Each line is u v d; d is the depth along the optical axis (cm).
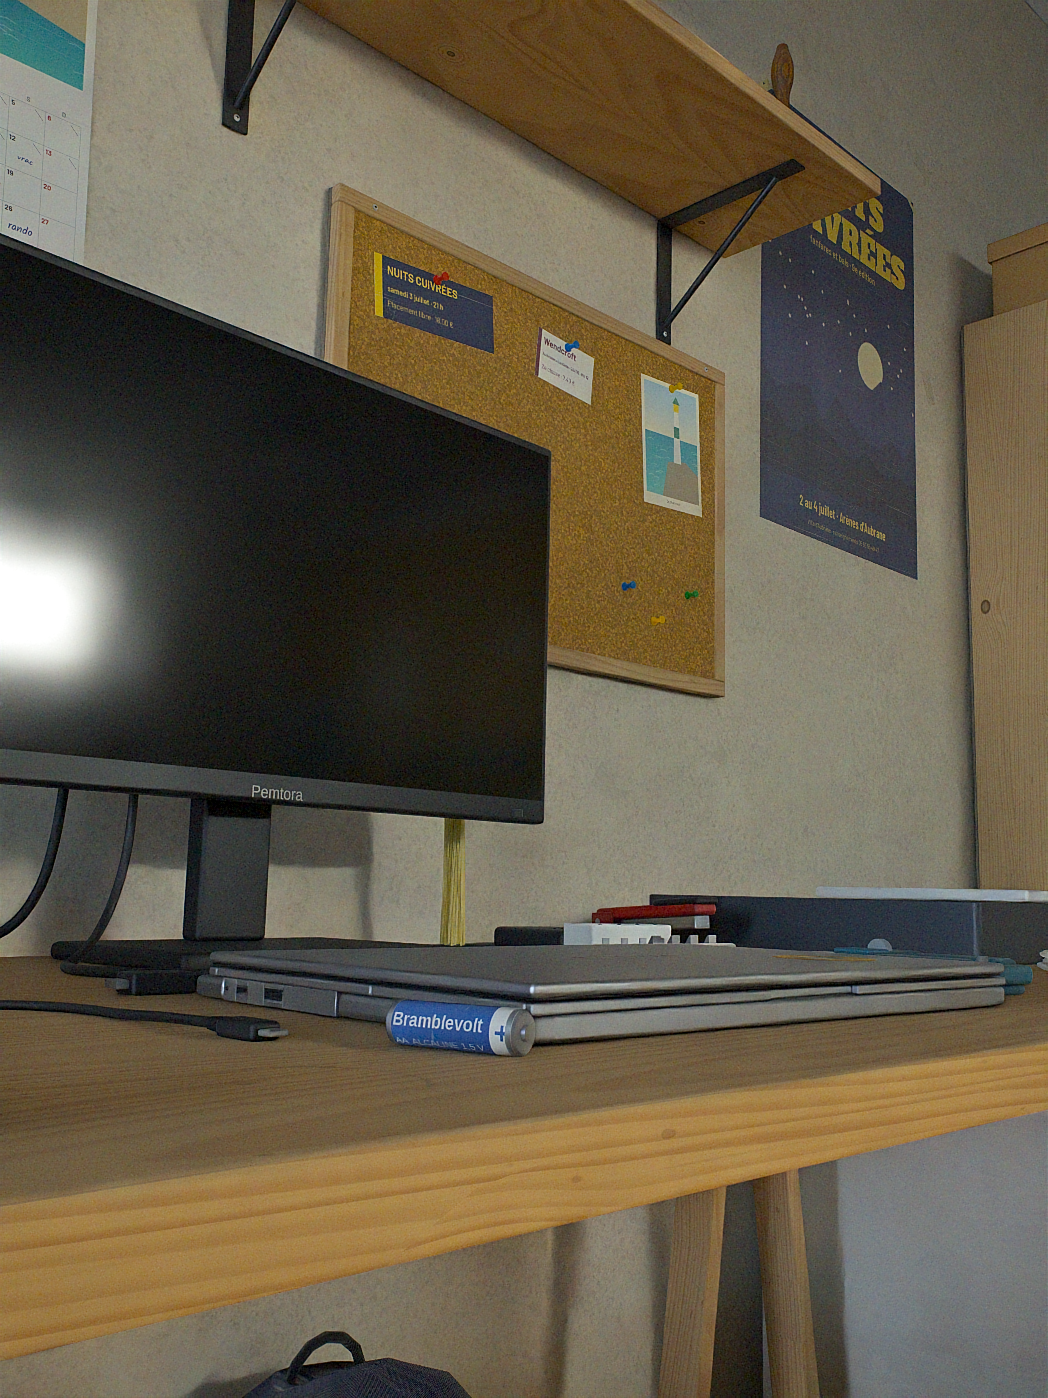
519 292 131.8
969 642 199.9
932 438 197.2
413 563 97.5
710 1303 117.7
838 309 180.3
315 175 116.4
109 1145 25.1
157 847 99.4
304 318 114.0
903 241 195.8
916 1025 52.6
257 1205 23.8
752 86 128.7
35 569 75.4
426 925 117.6
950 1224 128.9
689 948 71.1
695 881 146.2
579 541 135.0
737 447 159.9
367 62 122.1
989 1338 124.9
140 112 104.2
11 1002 50.5
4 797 91.4
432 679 98.0
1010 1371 123.1
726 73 125.6
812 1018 51.9
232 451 86.3
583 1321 127.3
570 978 44.4
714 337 158.5
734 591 156.7
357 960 52.3
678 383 147.3
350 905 111.8
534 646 106.8
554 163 140.0
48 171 98.0
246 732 85.2
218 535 84.9
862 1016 54.5
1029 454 194.9
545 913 128.7
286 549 88.9
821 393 175.1
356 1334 108.3
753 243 157.2
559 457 133.9
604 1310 129.5
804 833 162.7
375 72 122.7
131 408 81.0
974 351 203.5
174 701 81.4
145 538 80.9
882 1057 41.7
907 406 192.2
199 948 77.2
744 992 49.1
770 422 165.5
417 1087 33.1
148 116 104.7
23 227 96.2
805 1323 127.8
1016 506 195.3
